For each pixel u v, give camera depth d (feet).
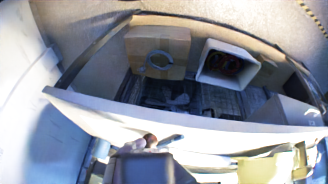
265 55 2.001
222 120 0.636
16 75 2.138
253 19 1.900
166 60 2.137
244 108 2.496
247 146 0.792
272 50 1.819
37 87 3.082
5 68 1.538
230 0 1.774
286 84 2.248
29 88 2.658
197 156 1.028
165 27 2.082
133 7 2.413
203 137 0.694
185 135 0.707
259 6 1.565
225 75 2.514
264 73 2.109
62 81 0.867
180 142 0.859
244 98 2.688
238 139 0.660
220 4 1.939
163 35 1.825
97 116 0.758
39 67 3.018
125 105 0.686
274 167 0.619
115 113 0.650
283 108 0.728
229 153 1.047
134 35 1.876
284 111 0.707
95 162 1.646
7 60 1.562
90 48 1.203
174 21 2.059
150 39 1.832
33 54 2.803
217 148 0.894
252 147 0.815
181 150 1.033
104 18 2.711
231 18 2.120
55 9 2.291
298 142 0.697
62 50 3.871
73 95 0.715
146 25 2.192
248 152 0.992
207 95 4.593
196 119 0.641
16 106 2.047
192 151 1.089
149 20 2.126
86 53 1.137
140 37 1.827
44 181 3.036
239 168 1.030
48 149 3.940
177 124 0.622
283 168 0.546
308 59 1.676
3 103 1.559
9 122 1.661
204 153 1.119
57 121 4.794
